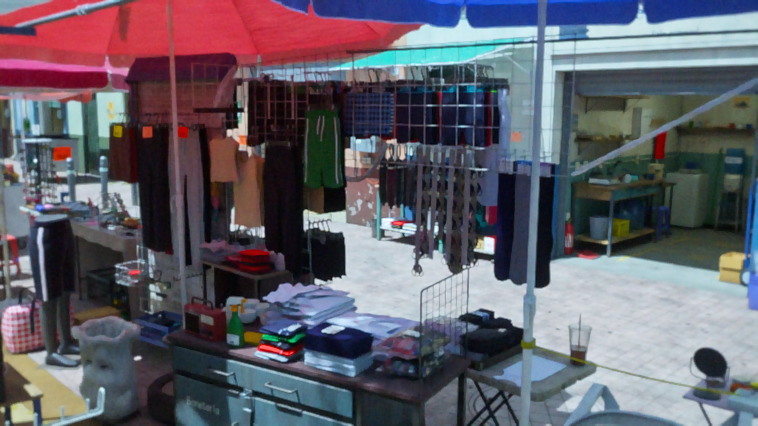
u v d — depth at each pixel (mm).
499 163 3235
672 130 10637
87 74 5101
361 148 10103
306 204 4196
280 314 3149
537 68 2169
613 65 7351
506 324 3294
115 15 4795
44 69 4860
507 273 3271
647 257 8414
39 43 4619
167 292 5117
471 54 7583
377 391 2591
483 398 3192
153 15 4832
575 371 2995
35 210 6883
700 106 10552
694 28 6657
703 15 2623
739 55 6436
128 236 5539
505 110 3407
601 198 8392
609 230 8359
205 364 3049
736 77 6779
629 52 7208
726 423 2682
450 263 3467
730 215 10402
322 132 3861
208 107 4603
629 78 7574
